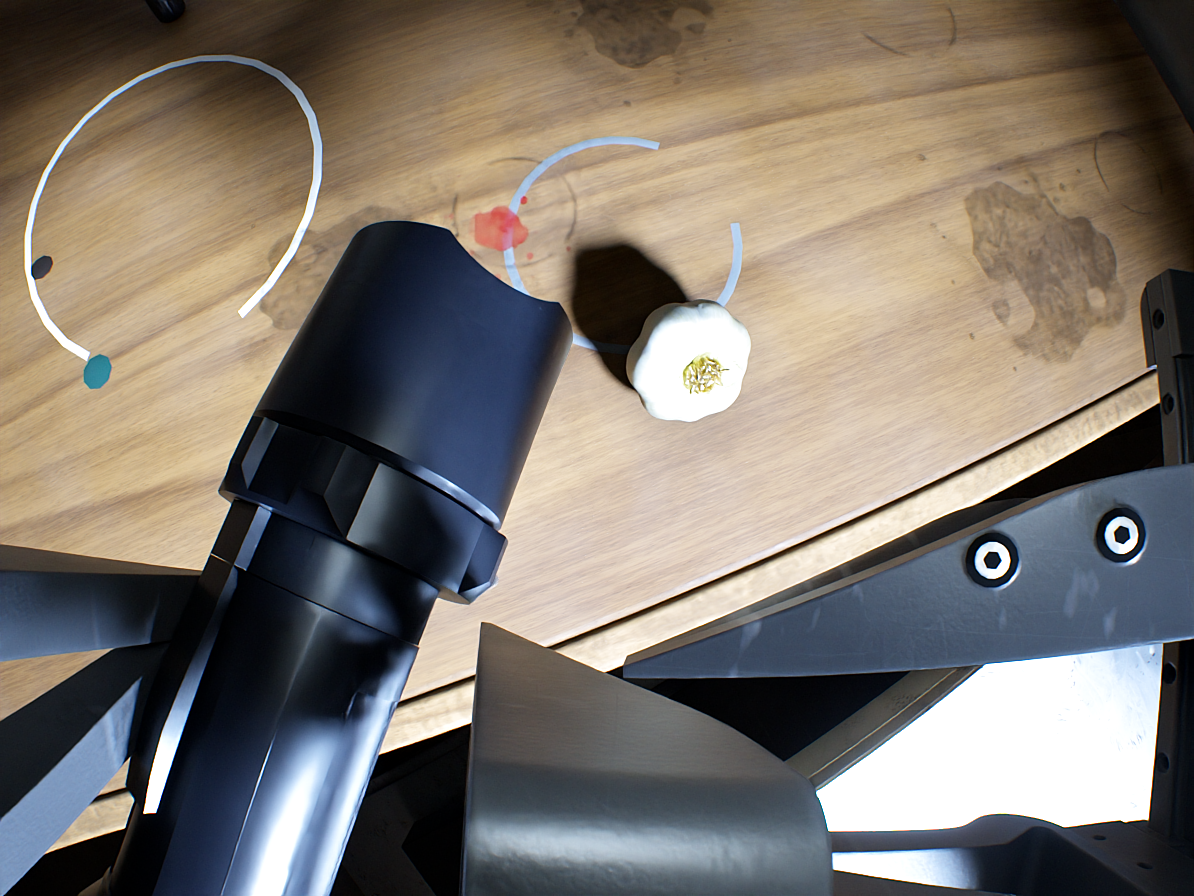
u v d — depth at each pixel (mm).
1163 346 102
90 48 311
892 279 325
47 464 279
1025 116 349
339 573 88
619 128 324
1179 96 449
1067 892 87
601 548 296
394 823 956
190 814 74
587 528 297
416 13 327
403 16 326
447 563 94
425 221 310
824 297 320
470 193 314
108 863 1024
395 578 92
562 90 325
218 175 306
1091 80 361
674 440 305
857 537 305
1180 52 440
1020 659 70
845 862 88
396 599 92
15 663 264
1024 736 302
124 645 77
